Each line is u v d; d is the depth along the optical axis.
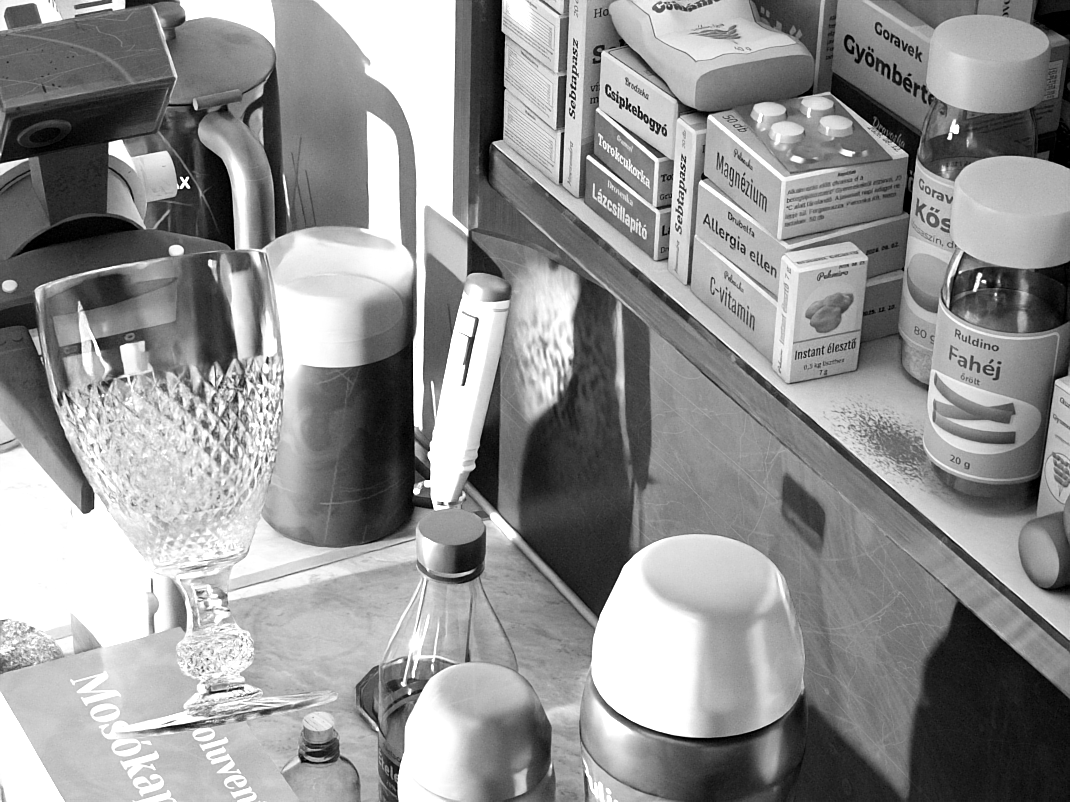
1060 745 1.255
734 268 1.021
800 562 1.419
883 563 1.350
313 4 1.794
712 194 1.022
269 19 1.864
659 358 1.500
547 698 1.578
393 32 1.698
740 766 1.215
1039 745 1.270
